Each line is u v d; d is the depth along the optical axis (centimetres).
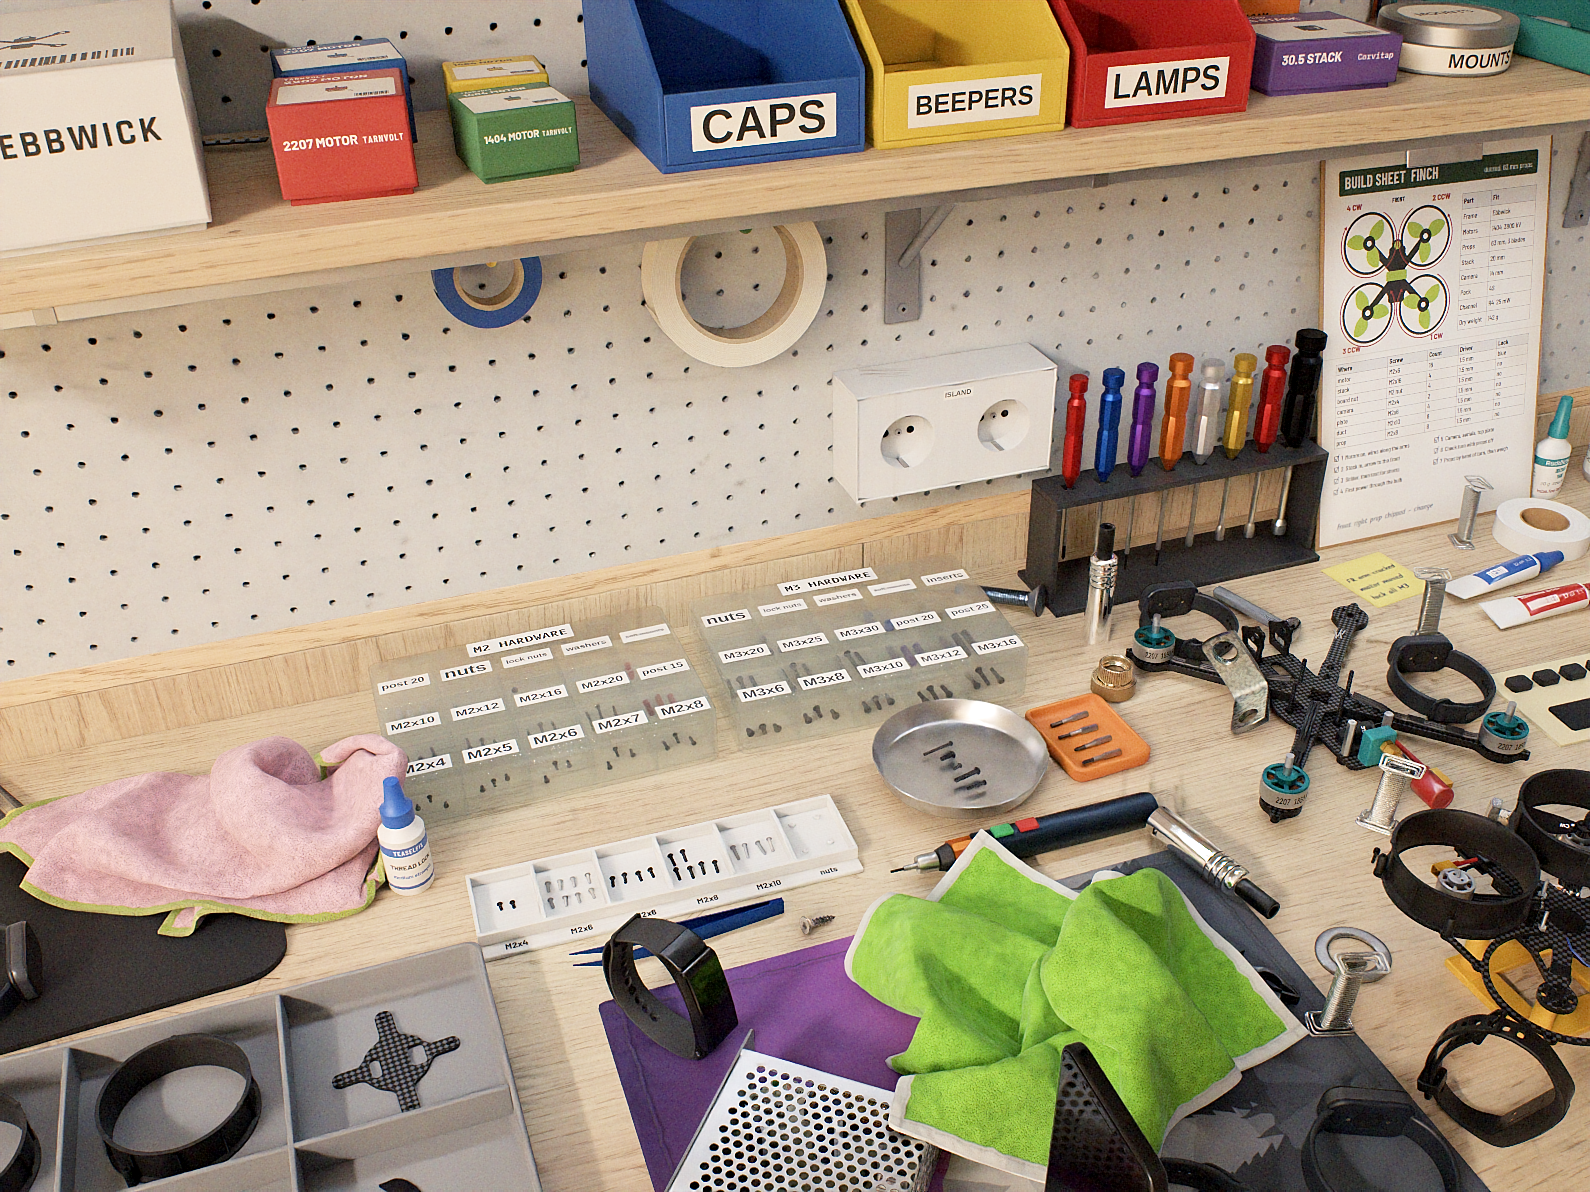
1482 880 82.3
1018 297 101.8
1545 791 78.9
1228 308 108.3
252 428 88.5
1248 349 110.8
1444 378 112.7
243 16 77.0
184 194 63.4
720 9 83.1
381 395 90.2
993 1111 65.2
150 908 81.0
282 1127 69.0
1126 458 112.2
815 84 70.6
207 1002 76.2
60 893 81.9
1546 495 119.6
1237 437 106.5
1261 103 80.8
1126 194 100.5
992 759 91.1
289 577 94.4
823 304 97.1
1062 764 91.2
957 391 98.5
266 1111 69.8
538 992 76.6
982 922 76.3
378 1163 67.3
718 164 71.0
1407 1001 74.9
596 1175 67.0
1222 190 102.9
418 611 98.5
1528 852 73.1
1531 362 115.0
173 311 83.5
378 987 75.7
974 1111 64.9
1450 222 108.8
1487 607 105.0
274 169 72.8
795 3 77.7
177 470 88.2
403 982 76.1
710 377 97.1
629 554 101.8
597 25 77.9
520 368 92.3
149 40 64.0
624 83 74.3
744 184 70.1
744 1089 66.2
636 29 69.7
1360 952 70.9
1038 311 102.9
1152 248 103.4
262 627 95.3
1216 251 105.4
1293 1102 69.6
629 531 100.9
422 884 82.7
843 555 107.8
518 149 69.1
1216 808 88.1
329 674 98.6
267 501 91.1
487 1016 74.7
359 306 87.0
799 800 89.4
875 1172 62.3
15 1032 73.9
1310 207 106.2
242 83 78.7
